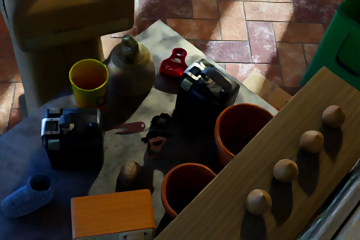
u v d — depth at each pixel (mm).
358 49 1849
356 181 752
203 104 986
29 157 988
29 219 921
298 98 858
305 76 2183
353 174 910
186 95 1003
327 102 859
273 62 2314
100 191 964
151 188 978
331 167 791
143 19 2378
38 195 889
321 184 773
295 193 760
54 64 1198
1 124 2000
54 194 952
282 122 828
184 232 710
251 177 767
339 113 803
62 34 1067
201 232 713
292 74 2287
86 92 944
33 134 1016
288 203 750
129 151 1017
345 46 1889
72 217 849
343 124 838
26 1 999
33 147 1000
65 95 1074
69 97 1072
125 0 1052
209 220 723
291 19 2474
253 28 2418
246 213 735
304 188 766
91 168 988
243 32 2396
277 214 739
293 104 850
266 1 2526
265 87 2172
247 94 1123
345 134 827
